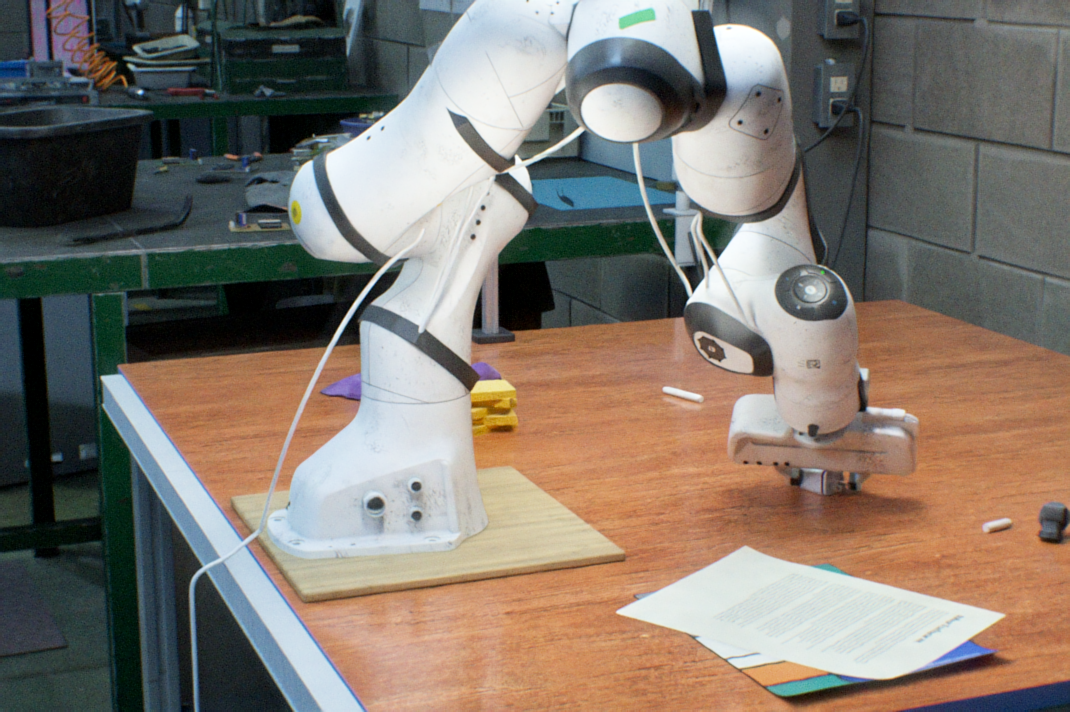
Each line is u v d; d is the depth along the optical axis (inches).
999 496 78.28
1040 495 78.40
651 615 64.52
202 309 270.44
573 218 126.02
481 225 70.29
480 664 60.31
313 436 88.05
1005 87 119.36
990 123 121.22
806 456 76.88
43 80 245.97
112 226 123.10
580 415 91.81
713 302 71.85
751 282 71.39
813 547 71.81
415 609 65.28
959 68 123.94
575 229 124.37
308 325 138.77
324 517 70.11
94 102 223.68
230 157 159.71
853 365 72.22
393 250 69.05
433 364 70.25
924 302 130.42
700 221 68.26
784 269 72.84
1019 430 88.78
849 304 69.84
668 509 76.65
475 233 70.25
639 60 58.79
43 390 159.18
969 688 58.23
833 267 129.77
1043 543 72.18
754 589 67.05
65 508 175.81
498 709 56.77
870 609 65.02
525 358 104.31
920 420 90.67
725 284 69.73
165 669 105.83
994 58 120.20
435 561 69.18
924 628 63.19
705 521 75.06
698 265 126.97
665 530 73.93
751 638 62.36
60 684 134.16
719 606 65.36
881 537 72.98
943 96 125.97
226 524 75.19
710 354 73.03
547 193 137.86
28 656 139.42
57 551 162.60
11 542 137.84
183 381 99.08
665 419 91.00
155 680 105.30
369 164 66.97
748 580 67.98
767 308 70.12
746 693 57.92
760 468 82.54
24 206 122.03
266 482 80.60
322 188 67.16
